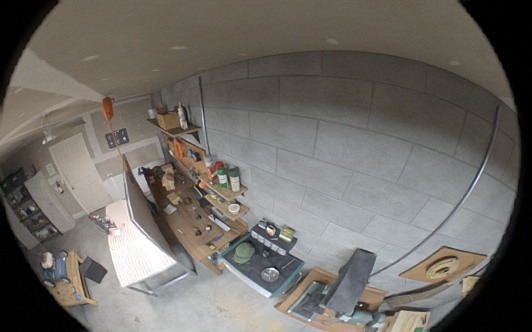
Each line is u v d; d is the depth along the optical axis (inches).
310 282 33.49
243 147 38.59
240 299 42.83
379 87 14.26
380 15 4.14
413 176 14.22
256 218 49.58
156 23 6.32
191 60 22.29
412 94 11.20
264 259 42.80
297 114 25.00
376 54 12.20
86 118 62.37
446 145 9.13
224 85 34.42
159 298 32.94
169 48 13.36
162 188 79.32
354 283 15.54
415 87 10.45
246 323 28.38
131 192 43.00
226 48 17.82
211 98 40.18
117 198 95.72
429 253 10.53
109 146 86.61
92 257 35.49
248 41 15.26
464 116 5.55
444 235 8.63
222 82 34.49
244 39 14.41
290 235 34.99
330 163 24.26
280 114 27.34
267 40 14.92
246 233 60.23
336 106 19.87
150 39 8.95
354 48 13.10
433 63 6.36
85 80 10.72
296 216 35.13
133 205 35.28
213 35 12.09
